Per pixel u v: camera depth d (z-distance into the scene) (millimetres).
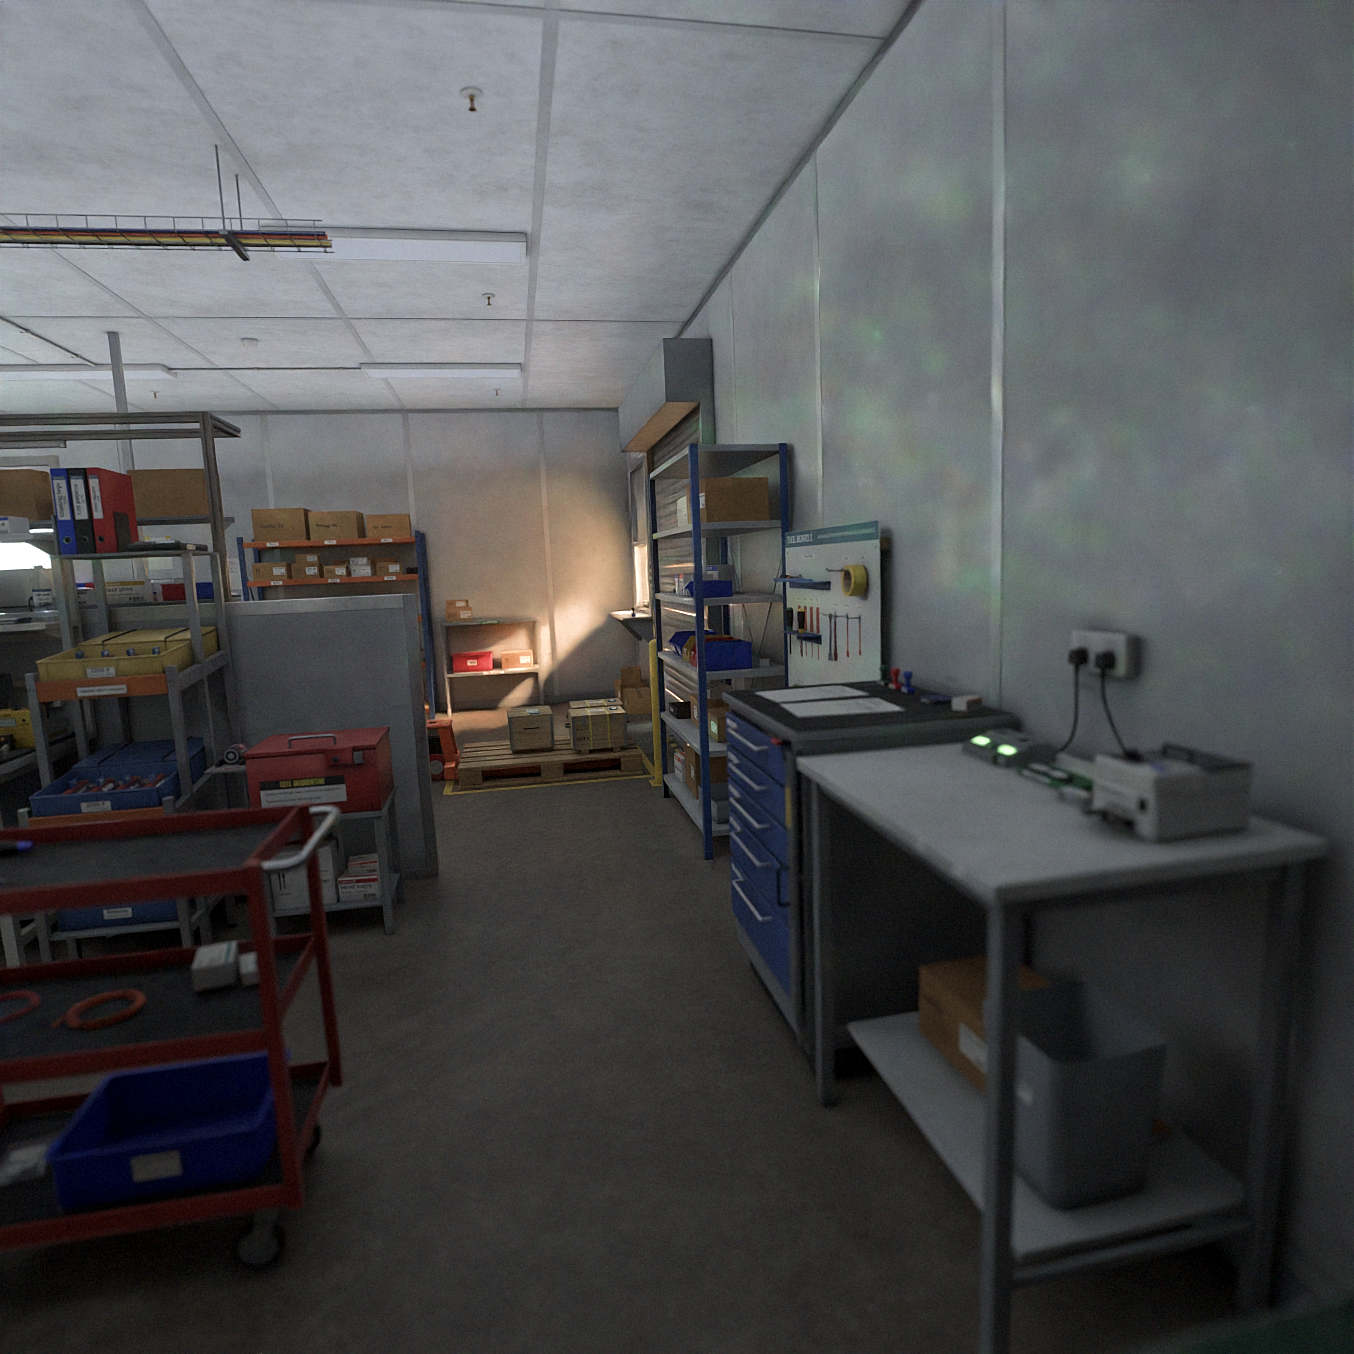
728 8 2429
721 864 3861
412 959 3023
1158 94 1568
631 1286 1598
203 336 5427
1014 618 2163
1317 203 1279
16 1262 1695
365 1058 2405
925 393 2535
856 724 2102
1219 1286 1533
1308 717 1362
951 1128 1686
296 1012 2677
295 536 7665
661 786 5277
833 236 3129
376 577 7787
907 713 2221
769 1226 1732
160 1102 1886
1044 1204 1474
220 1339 1509
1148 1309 1494
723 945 3038
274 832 1729
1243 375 1437
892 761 1954
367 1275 1644
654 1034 2474
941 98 2320
